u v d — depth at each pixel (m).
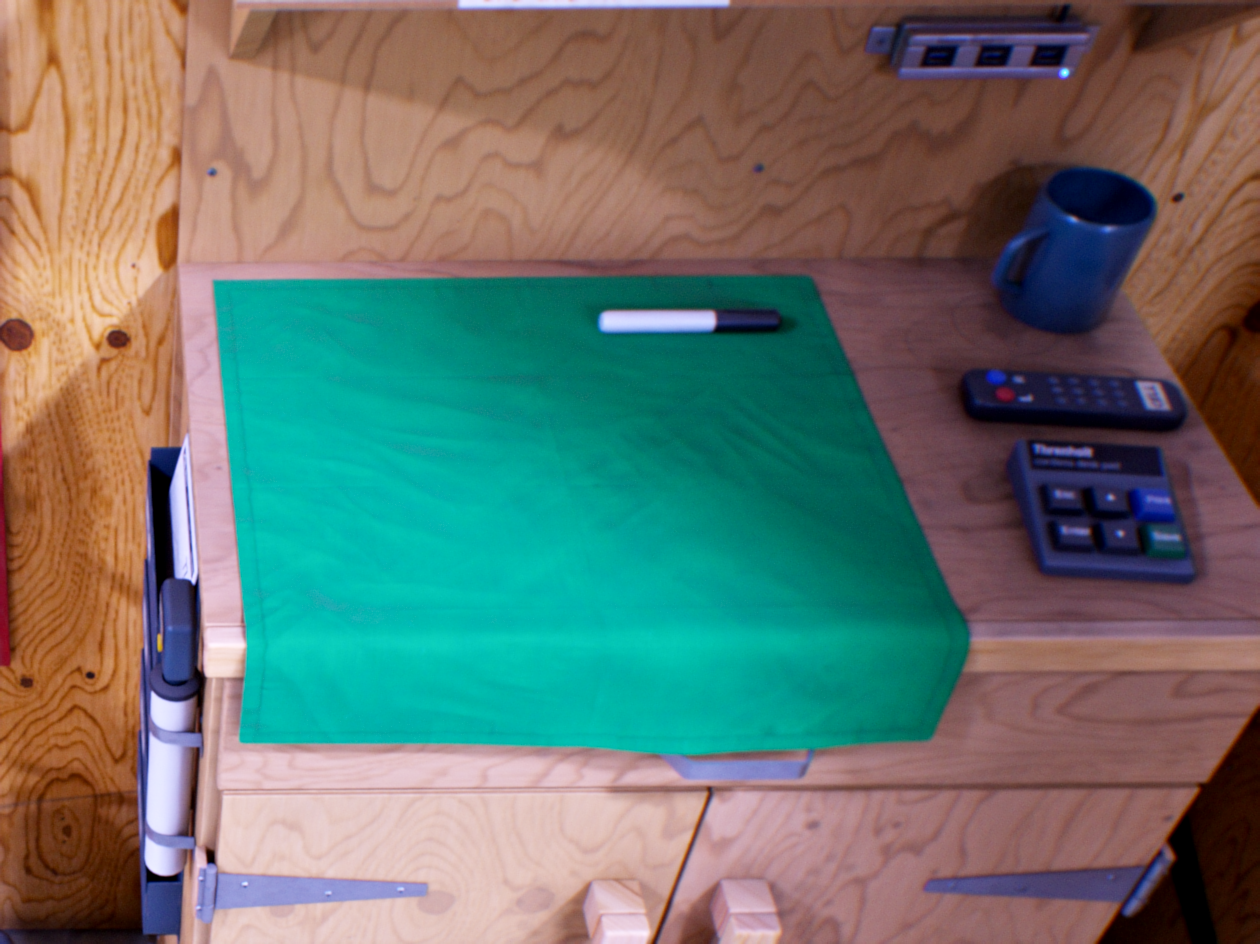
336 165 1.438
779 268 1.492
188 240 1.486
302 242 1.488
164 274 1.523
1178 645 1.230
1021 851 1.398
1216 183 1.469
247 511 1.306
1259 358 1.593
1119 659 1.239
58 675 1.868
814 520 1.299
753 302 1.462
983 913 1.454
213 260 1.499
